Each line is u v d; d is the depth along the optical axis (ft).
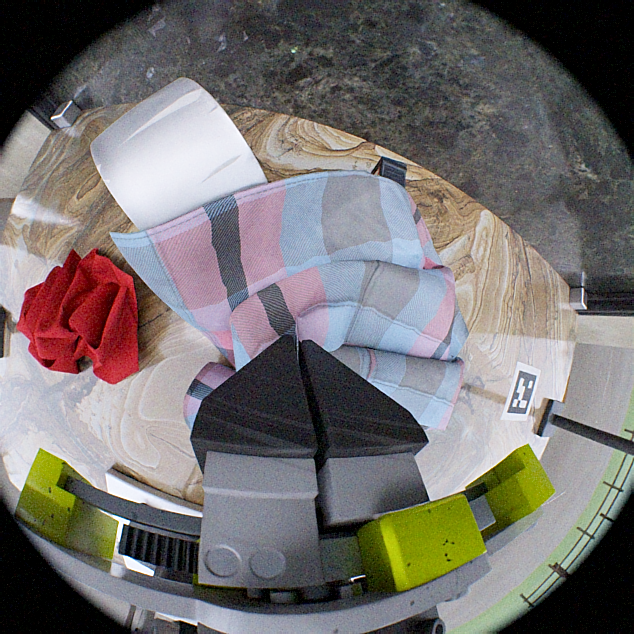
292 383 0.214
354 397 0.210
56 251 0.448
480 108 0.312
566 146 0.244
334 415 0.180
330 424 0.168
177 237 0.239
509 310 0.691
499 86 0.227
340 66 0.337
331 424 0.168
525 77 0.166
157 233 0.223
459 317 0.643
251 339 0.342
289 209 0.330
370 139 0.577
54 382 0.459
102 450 0.494
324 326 0.340
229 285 0.352
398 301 0.460
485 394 0.684
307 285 0.383
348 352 0.422
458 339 0.632
